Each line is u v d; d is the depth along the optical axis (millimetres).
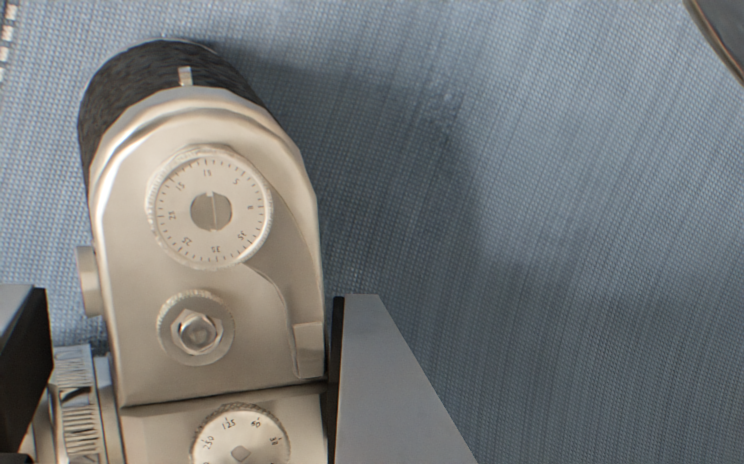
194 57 246
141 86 227
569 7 289
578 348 320
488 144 294
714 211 317
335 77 278
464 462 192
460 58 285
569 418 326
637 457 336
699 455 342
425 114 287
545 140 298
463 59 286
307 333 227
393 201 292
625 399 329
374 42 278
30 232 270
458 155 293
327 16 273
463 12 282
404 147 289
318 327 228
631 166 307
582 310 316
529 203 302
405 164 290
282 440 226
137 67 242
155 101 215
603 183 306
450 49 284
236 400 229
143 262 218
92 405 243
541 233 306
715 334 330
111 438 244
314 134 281
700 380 333
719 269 323
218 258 215
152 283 220
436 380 311
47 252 272
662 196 312
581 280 313
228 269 223
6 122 261
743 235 322
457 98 288
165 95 216
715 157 312
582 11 290
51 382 246
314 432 234
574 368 321
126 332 222
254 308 227
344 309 239
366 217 292
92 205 214
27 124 262
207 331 219
